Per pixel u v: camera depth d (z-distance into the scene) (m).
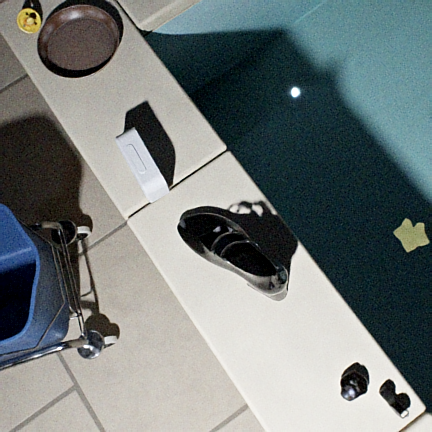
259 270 0.960
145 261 1.570
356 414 0.932
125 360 1.494
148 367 1.485
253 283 0.928
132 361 1.492
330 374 0.953
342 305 0.986
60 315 1.335
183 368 1.478
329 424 0.930
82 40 1.175
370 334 0.971
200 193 1.064
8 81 1.772
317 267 1.009
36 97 1.748
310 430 0.929
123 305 1.538
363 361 0.956
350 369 0.953
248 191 1.059
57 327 1.316
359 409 0.934
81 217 1.620
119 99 1.135
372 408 0.933
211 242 1.028
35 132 1.712
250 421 1.428
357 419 0.929
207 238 1.030
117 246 1.589
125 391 1.471
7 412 1.473
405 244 1.096
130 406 1.459
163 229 1.048
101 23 1.184
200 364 1.478
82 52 1.167
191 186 1.070
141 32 1.206
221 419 1.435
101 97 1.139
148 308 1.531
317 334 0.974
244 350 0.974
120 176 1.085
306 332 0.976
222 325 0.989
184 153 1.090
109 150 1.103
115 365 1.492
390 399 0.919
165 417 1.445
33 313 1.132
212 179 1.071
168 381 1.471
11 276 1.458
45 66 1.136
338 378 0.950
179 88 1.134
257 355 0.970
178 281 1.017
